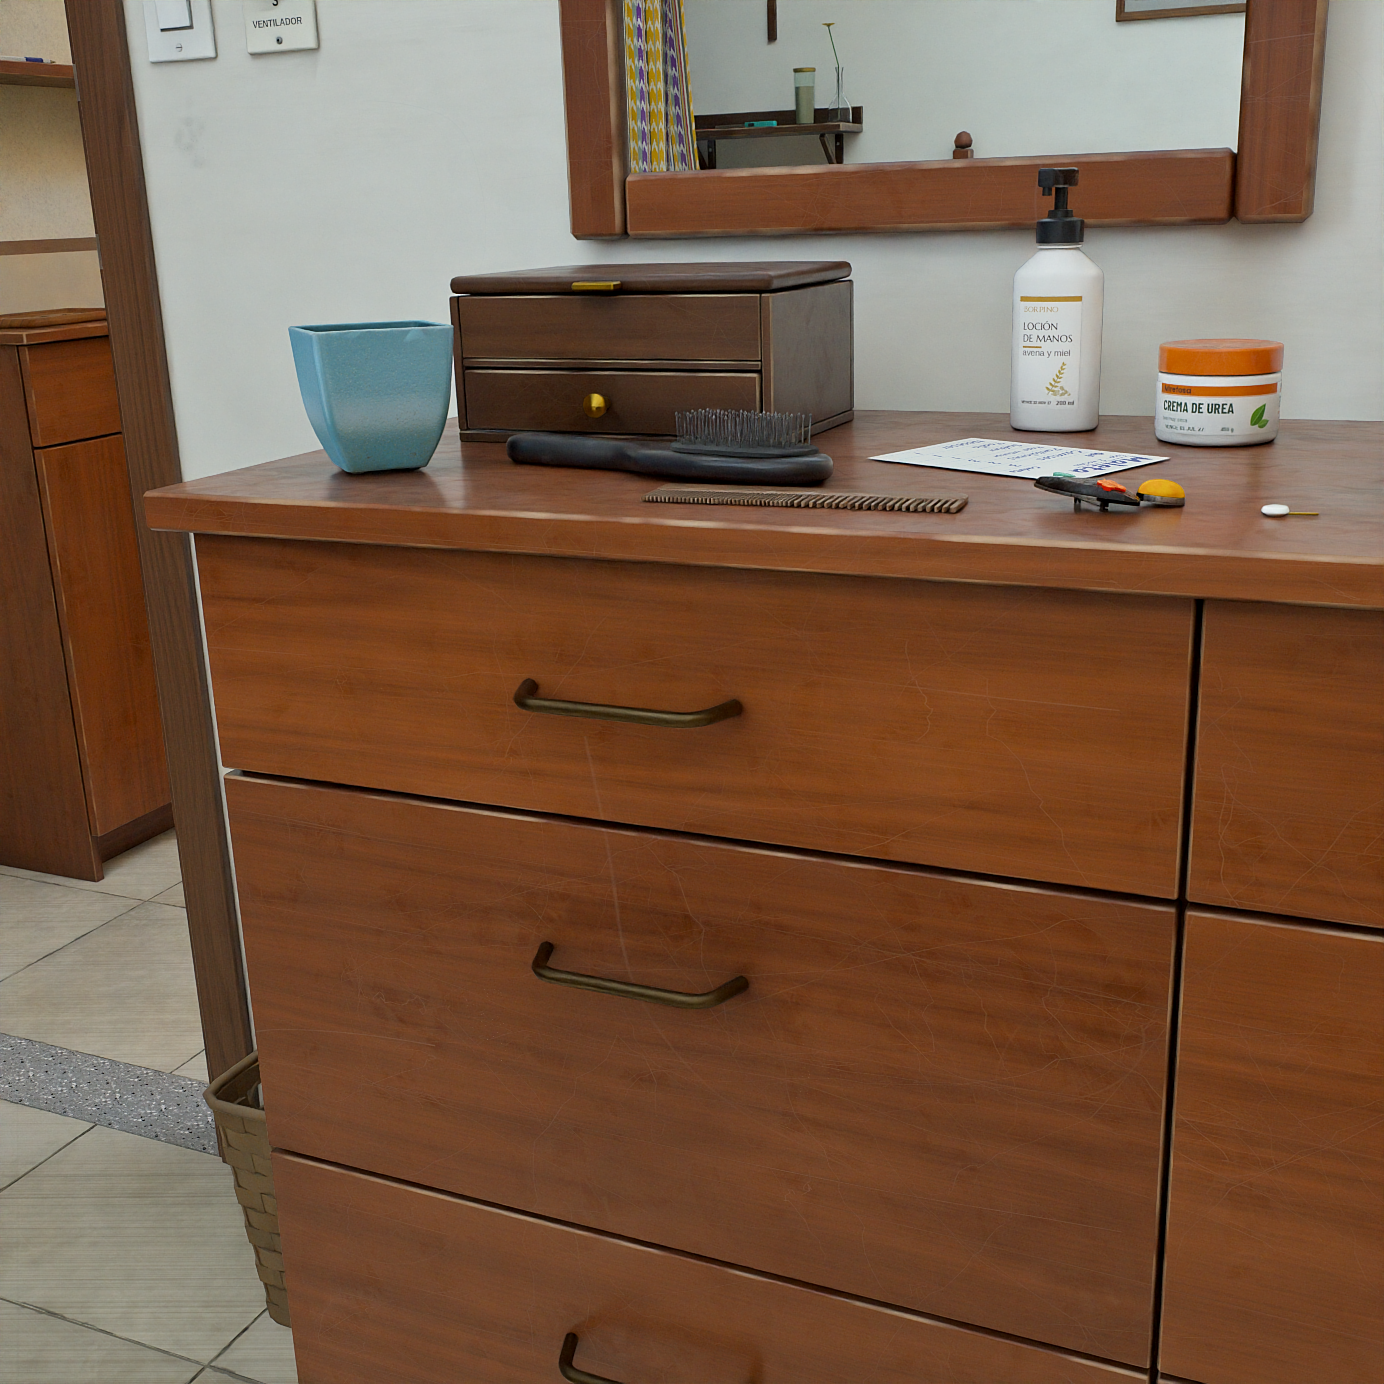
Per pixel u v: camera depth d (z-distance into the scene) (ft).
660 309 3.452
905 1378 3.116
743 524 2.697
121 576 8.324
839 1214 3.073
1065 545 2.478
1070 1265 2.895
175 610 5.253
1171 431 3.340
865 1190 3.033
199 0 4.605
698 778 2.934
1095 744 2.607
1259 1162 2.690
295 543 3.167
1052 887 2.727
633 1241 3.321
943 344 4.015
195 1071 6.550
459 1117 3.409
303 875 3.402
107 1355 4.930
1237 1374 2.817
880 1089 2.958
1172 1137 2.747
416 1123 3.466
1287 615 2.428
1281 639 2.441
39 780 8.411
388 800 3.251
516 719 3.065
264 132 4.660
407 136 4.473
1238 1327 2.791
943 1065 2.889
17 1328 5.064
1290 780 2.494
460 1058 3.362
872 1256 3.068
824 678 2.774
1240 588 2.385
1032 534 2.530
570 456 3.293
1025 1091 2.835
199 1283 5.248
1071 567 2.480
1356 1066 2.576
